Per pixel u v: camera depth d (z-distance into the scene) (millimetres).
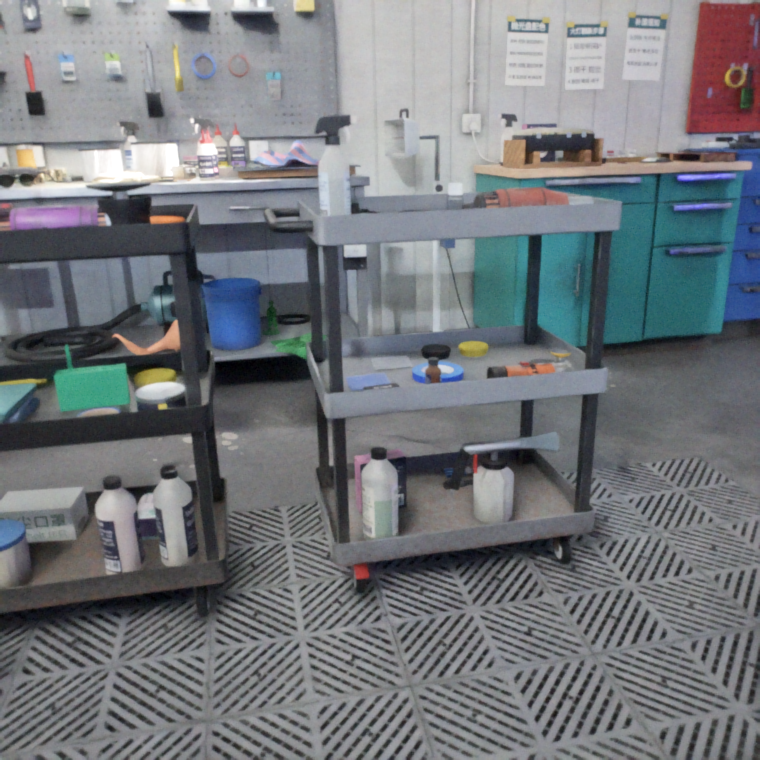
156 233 1311
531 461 2094
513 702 1363
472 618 1616
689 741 1267
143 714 1357
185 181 2668
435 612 1626
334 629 1577
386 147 3300
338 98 3326
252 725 1350
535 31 3407
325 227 1370
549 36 3430
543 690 1391
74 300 3376
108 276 3376
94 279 3364
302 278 3563
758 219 3440
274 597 1693
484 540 1681
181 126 3184
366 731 1342
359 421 2727
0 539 1526
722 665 1444
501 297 3355
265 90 3207
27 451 2534
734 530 1934
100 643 1552
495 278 3412
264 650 1527
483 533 1674
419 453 2440
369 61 3302
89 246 1295
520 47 3416
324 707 1371
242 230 3429
